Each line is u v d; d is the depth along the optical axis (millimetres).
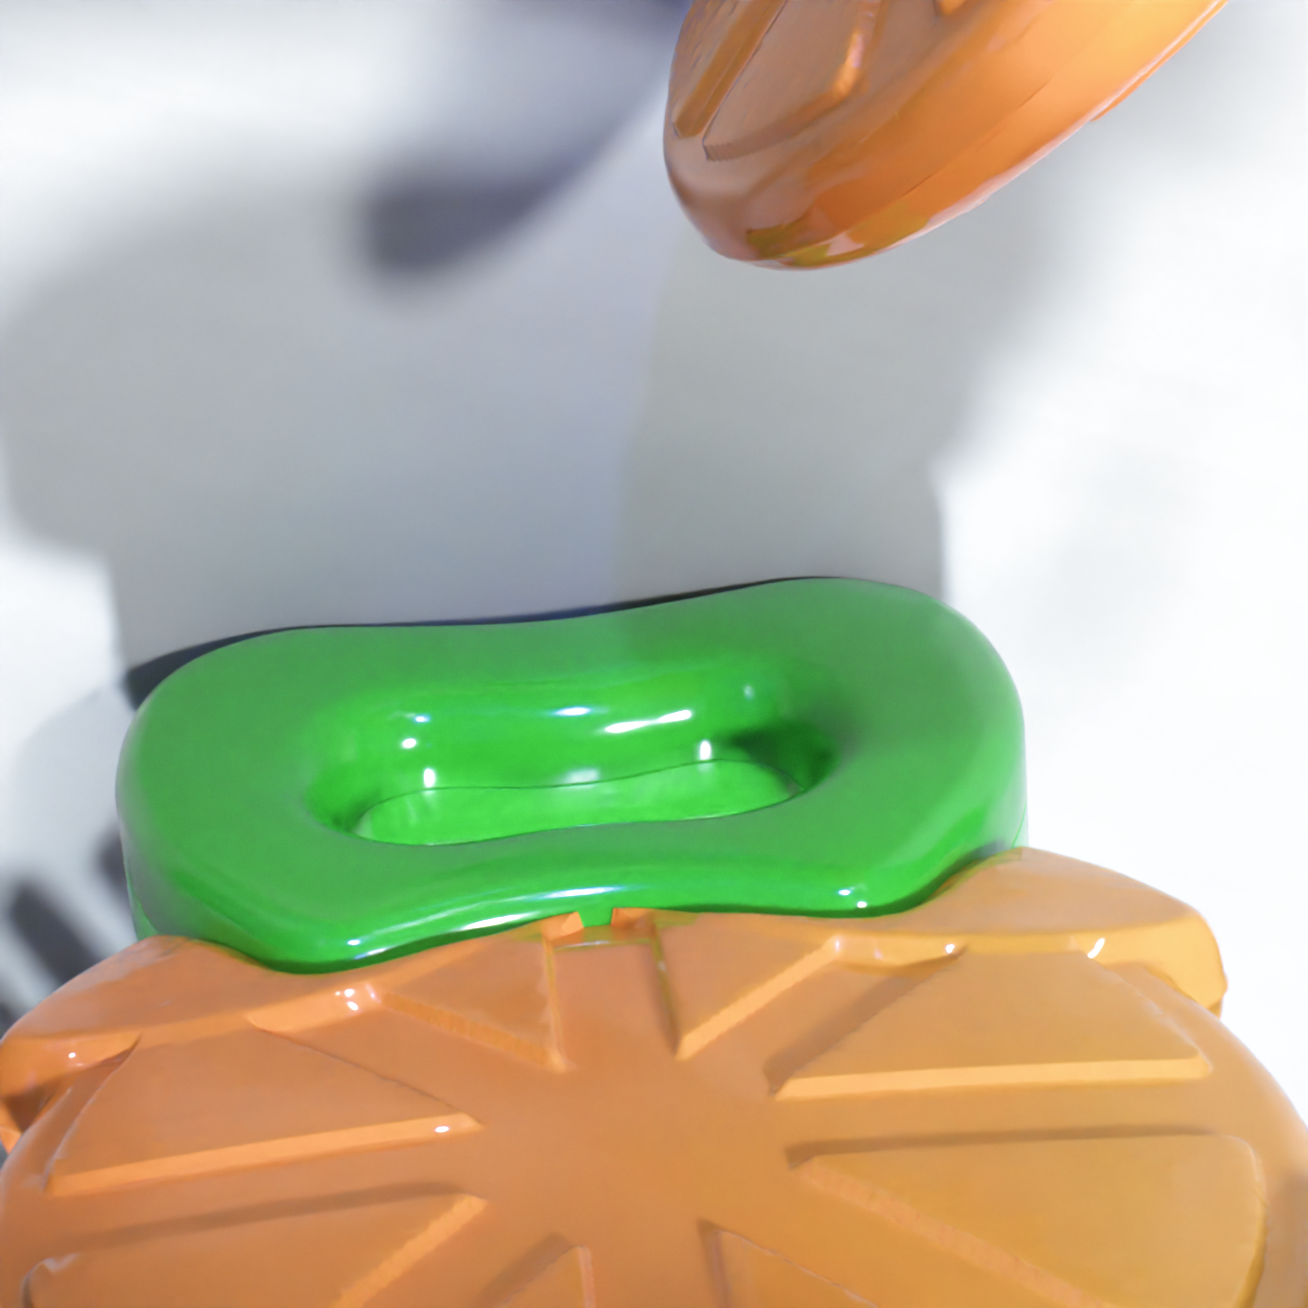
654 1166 153
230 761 202
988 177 143
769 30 163
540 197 218
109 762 231
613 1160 153
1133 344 224
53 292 218
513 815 211
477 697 212
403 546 226
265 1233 149
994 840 191
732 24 172
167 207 216
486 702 211
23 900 234
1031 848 188
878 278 221
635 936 178
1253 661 233
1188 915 175
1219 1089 158
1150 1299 139
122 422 222
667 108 181
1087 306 223
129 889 203
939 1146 153
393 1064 165
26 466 222
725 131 160
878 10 150
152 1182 157
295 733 207
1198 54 217
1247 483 228
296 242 218
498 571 227
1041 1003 165
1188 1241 143
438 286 219
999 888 179
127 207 216
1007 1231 144
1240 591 231
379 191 217
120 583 226
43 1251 153
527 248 219
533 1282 143
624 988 171
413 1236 147
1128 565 230
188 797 198
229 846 190
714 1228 147
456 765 211
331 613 228
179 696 214
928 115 141
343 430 223
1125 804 237
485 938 177
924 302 222
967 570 229
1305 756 236
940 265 221
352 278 219
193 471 223
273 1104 161
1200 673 233
